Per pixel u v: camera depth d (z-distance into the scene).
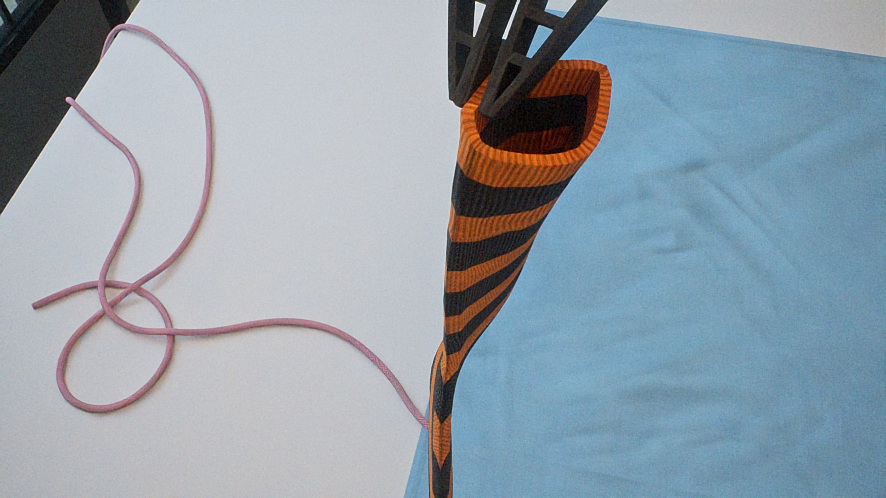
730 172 0.757
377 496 0.597
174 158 0.776
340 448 0.617
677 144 0.777
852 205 0.735
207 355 0.661
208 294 0.693
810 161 0.764
